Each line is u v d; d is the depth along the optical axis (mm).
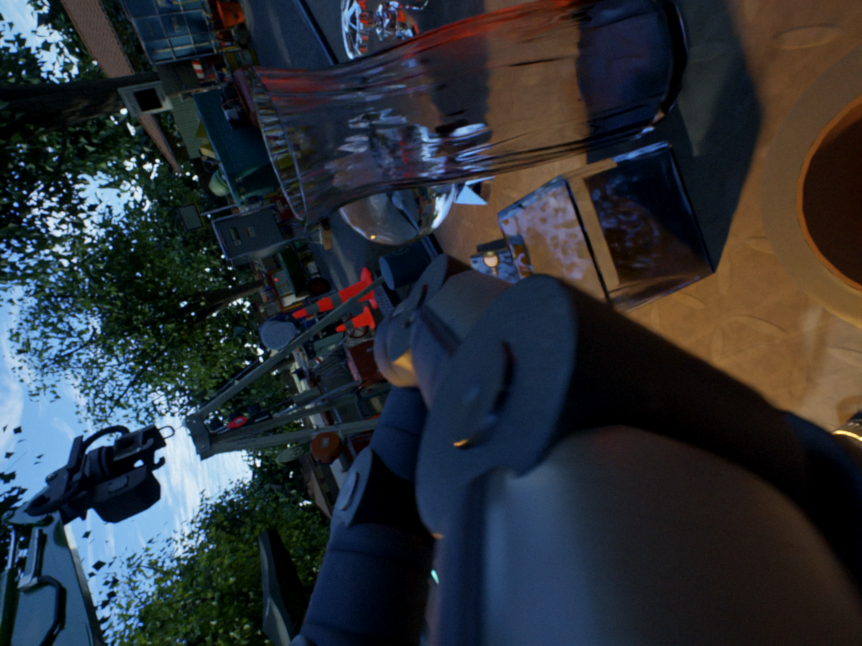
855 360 217
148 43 6304
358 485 75
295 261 7845
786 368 248
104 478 3026
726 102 227
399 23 410
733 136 230
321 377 9369
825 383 233
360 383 5460
